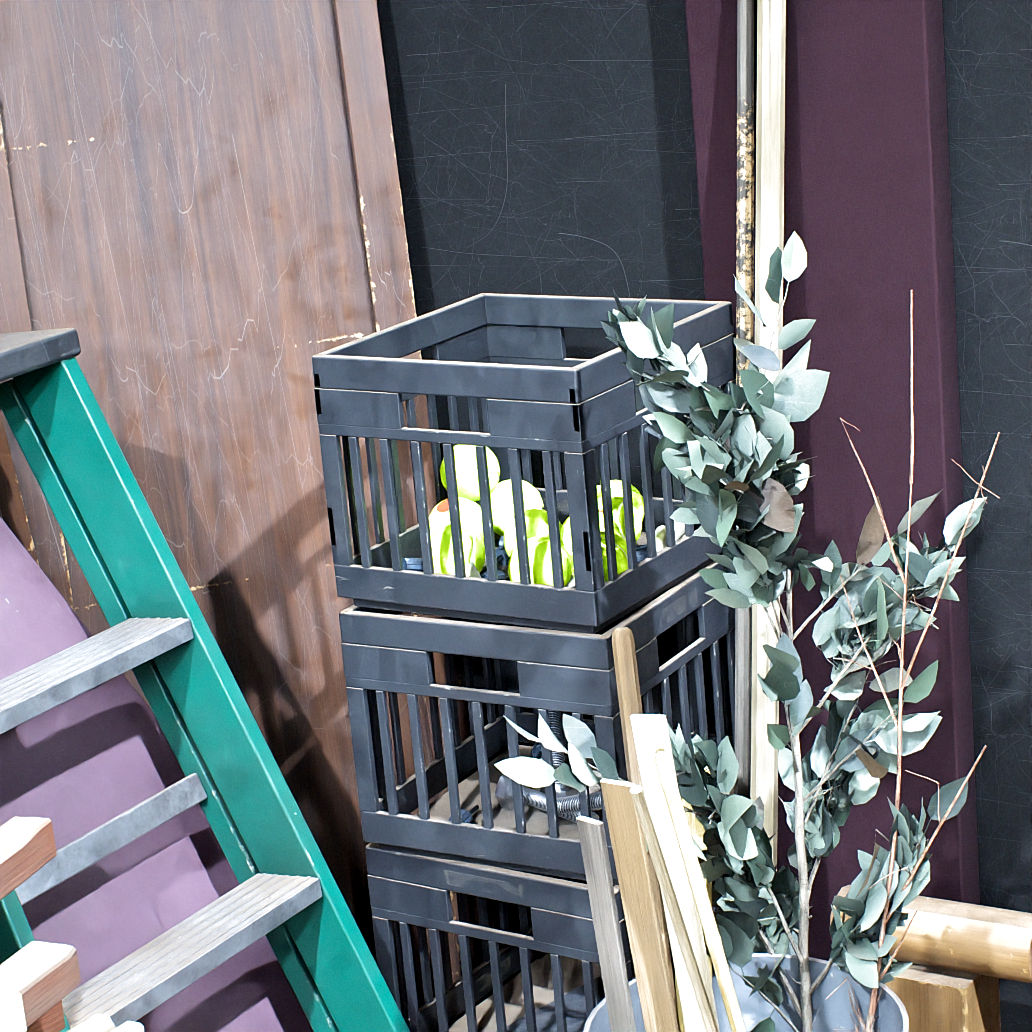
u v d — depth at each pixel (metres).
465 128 3.034
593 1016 2.414
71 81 2.910
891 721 2.399
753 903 2.504
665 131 2.894
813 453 2.850
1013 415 2.765
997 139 2.689
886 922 2.409
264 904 2.661
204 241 2.976
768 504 2.267
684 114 2.876
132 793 2.765
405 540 2.846
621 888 2.185
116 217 2.944
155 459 2.991
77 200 2.928
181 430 2.996
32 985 1.689
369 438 2.779
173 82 2.944
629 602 2.636
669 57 2.866
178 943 2.593
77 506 2.720
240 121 2.972
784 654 2.288
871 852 2.953
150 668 2.746
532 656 2.641
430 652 2.909
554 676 2.634
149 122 2.941
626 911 2.193
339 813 3.109
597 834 2.201
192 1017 2.744
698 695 2.789
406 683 2.732
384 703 2.755
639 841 2.151
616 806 2.148
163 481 2.997
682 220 2.914
